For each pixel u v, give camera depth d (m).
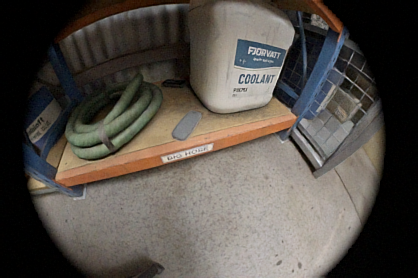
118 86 0.390
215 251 0.247
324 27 0.243
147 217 0.298
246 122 0.352
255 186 0.374
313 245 0.211
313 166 0.416
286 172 0.404
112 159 0.253
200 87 0.362
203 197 0.351
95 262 0.161
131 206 0.312
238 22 0.159
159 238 0.262
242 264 0.217
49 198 0.234
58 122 0.243
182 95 0.437
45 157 0.168
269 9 0.145
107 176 0.264
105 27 0.288
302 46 0.263
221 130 0.325
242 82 0.286
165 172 0.398
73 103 0.334
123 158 0.258
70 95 0.323
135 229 0.268
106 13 0.187
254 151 0.466
